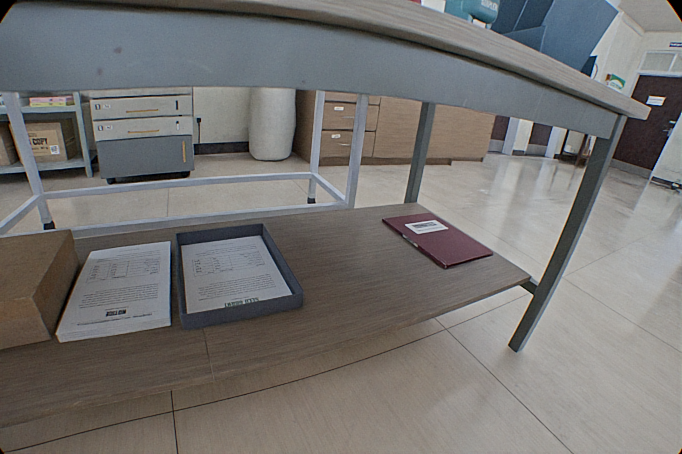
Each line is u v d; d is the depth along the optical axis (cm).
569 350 88.8
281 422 63.1
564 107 44.9
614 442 60.6
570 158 532.6
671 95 468.2
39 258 48.6
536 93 40.2
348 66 27.1
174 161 183.8
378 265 79.6
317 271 74.4
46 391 36.5
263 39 22.9
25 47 15.9
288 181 208.6
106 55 18.3
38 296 41.8
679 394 73.5
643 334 97.2
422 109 113.0
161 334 50.5
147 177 193.1
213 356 48.3
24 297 39.5
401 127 259.1
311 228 94.2
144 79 20.3
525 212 208.1
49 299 45.8
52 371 39.3
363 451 58.8
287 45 23.9
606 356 86.5
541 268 137.1
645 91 502.5
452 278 77.3
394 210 114.1
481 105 36.4
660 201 333.1
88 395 37.3
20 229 117.4
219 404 64.7
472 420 66.6
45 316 43.4
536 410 68.8
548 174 355.0
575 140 516.0
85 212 139.5
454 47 27.8
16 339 41.3
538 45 50.5
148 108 162.4
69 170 195.6
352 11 21.3
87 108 195.0
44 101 155.2
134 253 67.8
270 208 116.0
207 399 65.3
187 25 19.9
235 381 71.2
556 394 73.3
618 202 286.2
